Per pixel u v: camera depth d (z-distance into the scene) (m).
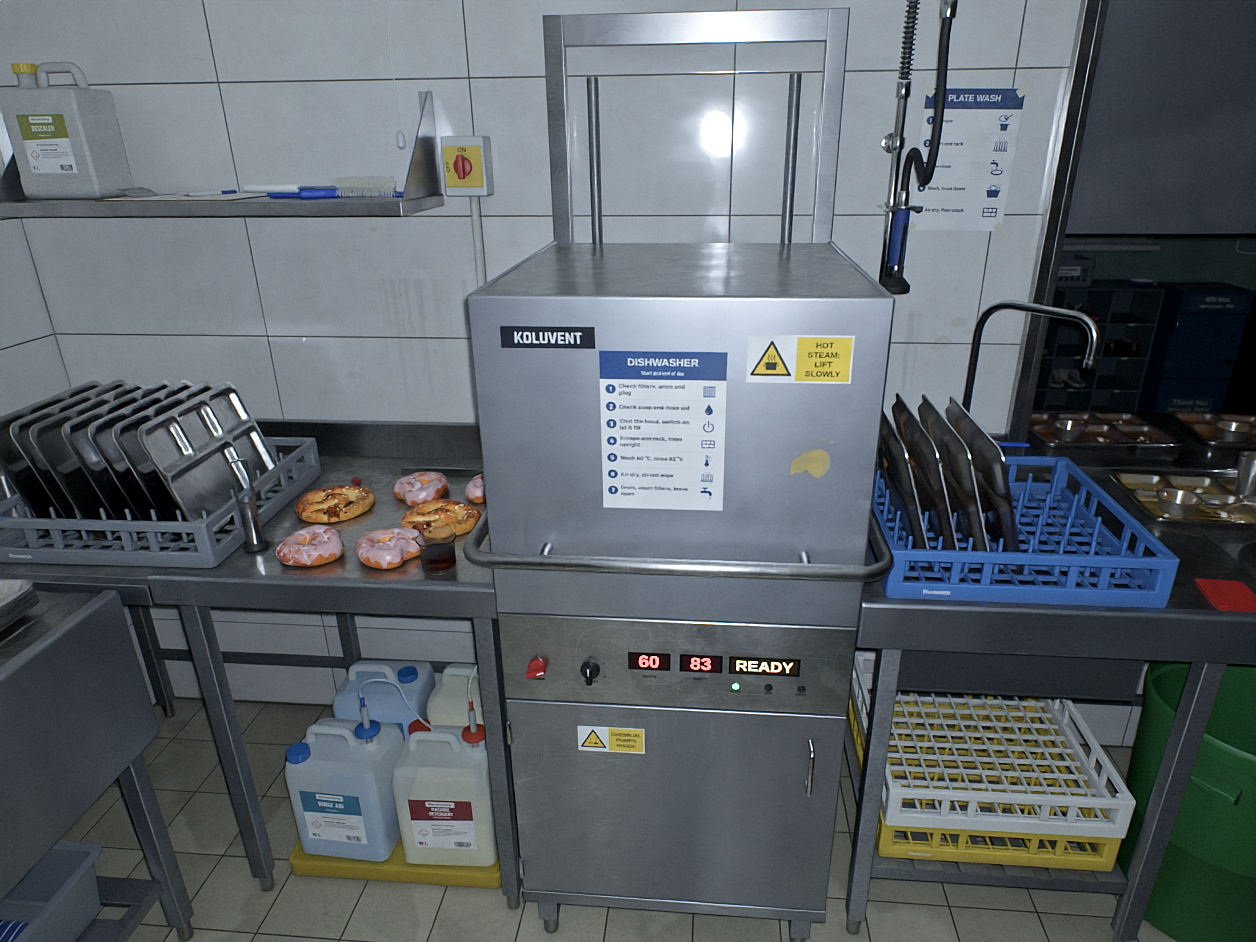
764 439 1.277
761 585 1.380
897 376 1.988
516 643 1.478
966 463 1.463
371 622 2.421
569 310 1.224
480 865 1.932
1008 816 1.725
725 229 1.889
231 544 1.669
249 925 1.848
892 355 1.969
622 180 1.867
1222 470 1.982
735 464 1.298
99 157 1.794
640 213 1.892
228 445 1.836
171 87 1.876
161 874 1.724
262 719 2.509
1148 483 1.951
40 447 1.608
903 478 1.486
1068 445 2.110
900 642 1.450
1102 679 1.571
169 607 2.467
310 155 1.907
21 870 1.317
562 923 1.845
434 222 1.943
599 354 1.246
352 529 1.771
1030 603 1.424
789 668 1.445
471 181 1.828
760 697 1.476
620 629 1.446
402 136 1.837
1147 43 1.650
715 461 1.298
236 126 1.897
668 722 1.517
